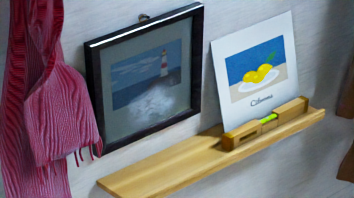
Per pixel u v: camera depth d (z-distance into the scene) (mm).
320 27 2030
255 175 2218
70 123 1589
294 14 1937
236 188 2195
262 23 1877
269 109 1989
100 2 1551
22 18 1409
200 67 1794
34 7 1375
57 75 1506
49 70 1453
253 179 2223
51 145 1587
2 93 1484
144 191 1793
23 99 1509
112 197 1892
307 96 2164
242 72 1893
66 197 1760
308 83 2133
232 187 2181
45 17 1396
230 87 1886
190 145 1921
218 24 1791
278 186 2324
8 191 1623
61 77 1513
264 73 1936
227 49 1840
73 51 1576
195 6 1686
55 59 1449
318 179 2445
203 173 1844
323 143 2348
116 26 1609
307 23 1988
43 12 1391
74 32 1552
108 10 1574
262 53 1910
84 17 1547
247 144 1925
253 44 1883
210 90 1899
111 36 1590
